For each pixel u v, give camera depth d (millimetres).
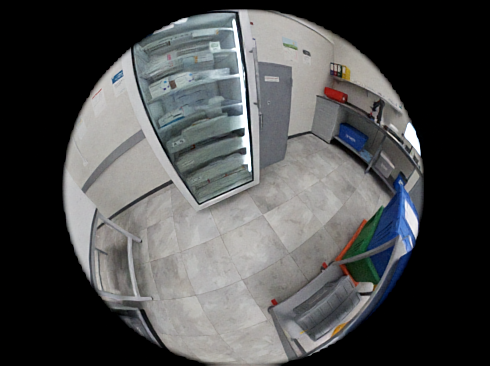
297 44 607
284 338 135
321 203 1115
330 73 1037
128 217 1193
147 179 1264
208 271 814
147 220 1159
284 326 358
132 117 682
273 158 1490
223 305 610
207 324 465
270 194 1263
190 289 694
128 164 971
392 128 531
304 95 1397
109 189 929
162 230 1073
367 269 322
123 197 1160
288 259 826
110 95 311
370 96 711
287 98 924
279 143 1345
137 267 752
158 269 786
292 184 1319
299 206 1132
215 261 872
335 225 931
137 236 1009
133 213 1236
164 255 892
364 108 1017
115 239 935
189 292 673
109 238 924
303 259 801
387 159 824
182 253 917
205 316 524
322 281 539
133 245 924
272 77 707
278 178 1397
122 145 775
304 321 256
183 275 777
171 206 1274
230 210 1186
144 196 1380
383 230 316
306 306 380
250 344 306
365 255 309
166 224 1121
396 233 162
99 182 754
